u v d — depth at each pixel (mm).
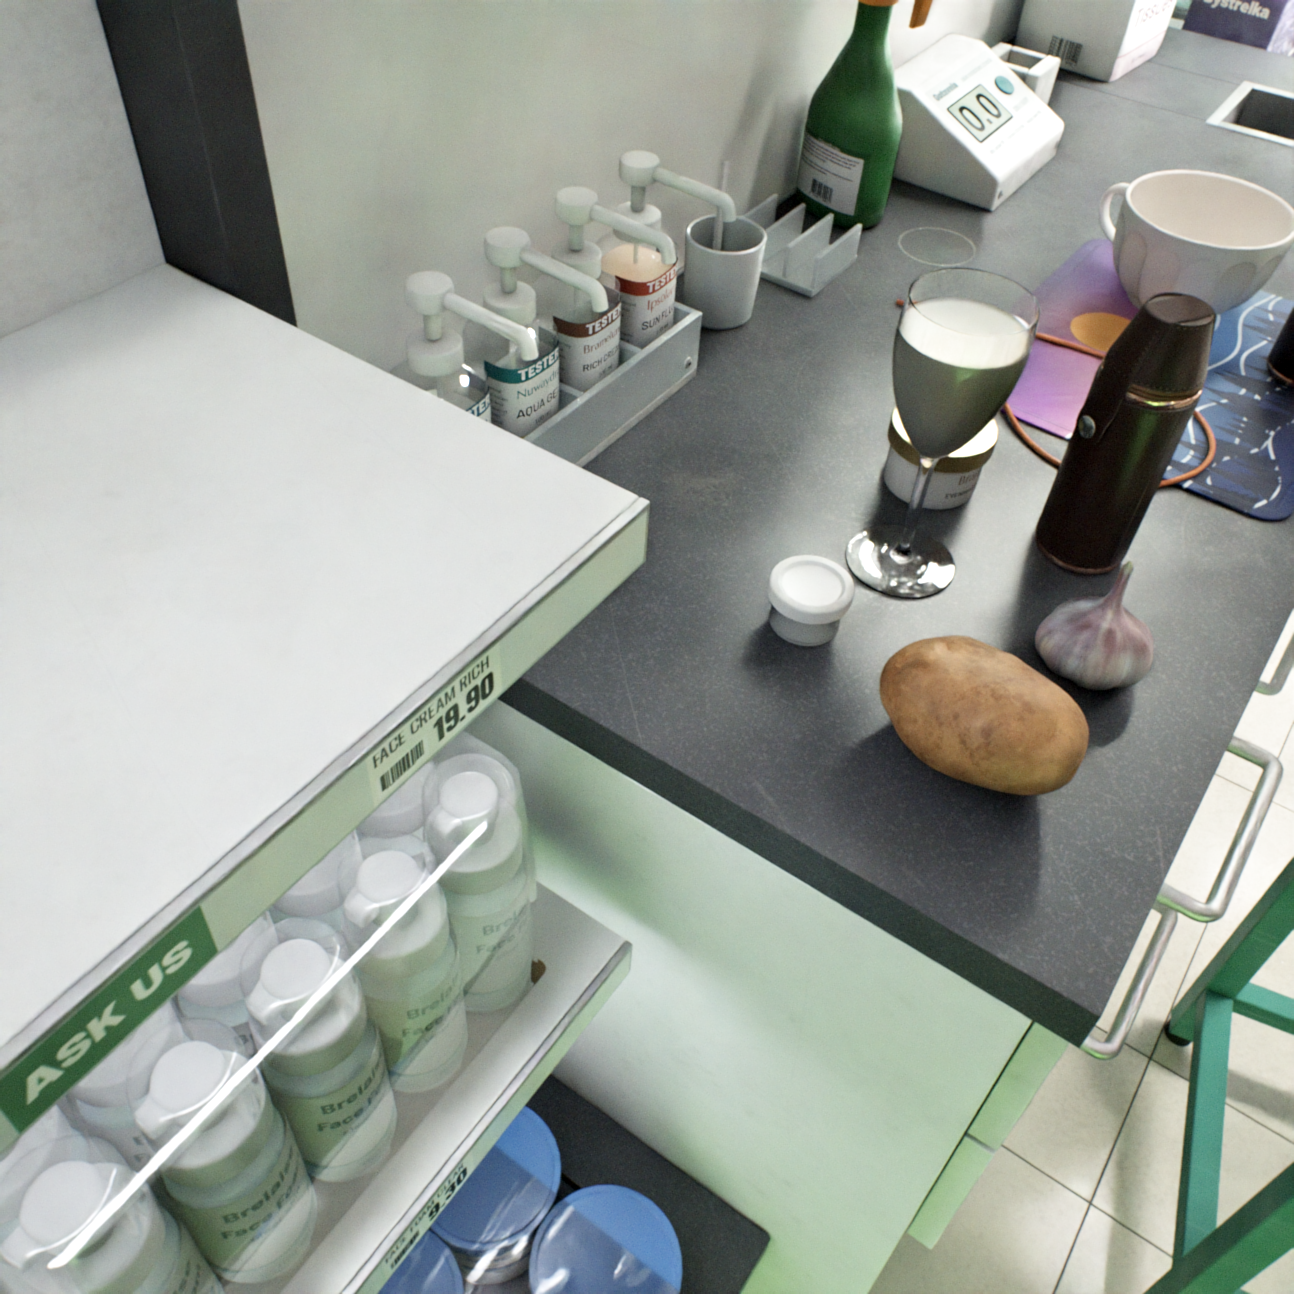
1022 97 1079
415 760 382
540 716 644
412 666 379
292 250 598
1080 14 1214
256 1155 460
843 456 781
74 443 447
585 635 657
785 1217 844
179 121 477
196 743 354
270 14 529
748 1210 877
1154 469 657
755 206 991
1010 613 686
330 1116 507
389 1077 580
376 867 496
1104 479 663
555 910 674
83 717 359
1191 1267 1162
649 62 777
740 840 600
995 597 695
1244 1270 1100
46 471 436
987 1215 1349
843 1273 840
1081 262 969
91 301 514
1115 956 537
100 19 468
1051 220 1022
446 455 455
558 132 731
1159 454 648
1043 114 1081
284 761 351
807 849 571
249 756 352
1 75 447
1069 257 974
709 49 829
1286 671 999
